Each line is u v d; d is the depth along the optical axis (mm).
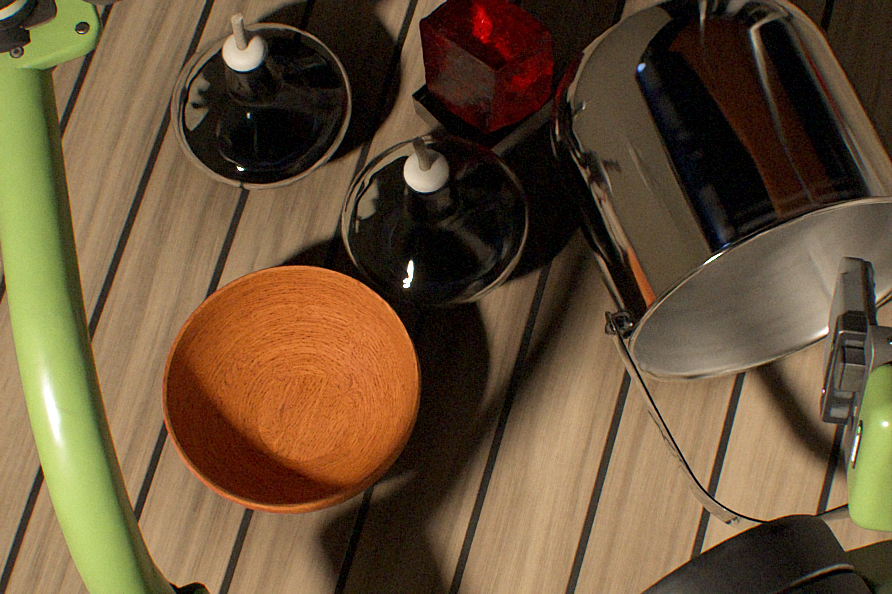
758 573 492
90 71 1159
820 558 500
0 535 1065
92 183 1134
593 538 1046
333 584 1045
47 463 756
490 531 1050
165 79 1154
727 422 1064
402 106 1139
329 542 1054
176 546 1058
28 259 760
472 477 1061
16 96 785
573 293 1094
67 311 756
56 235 766
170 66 1157
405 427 1017
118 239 1121
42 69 794
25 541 1063
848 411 804
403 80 1145
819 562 499
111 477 762
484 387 1078
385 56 1151
